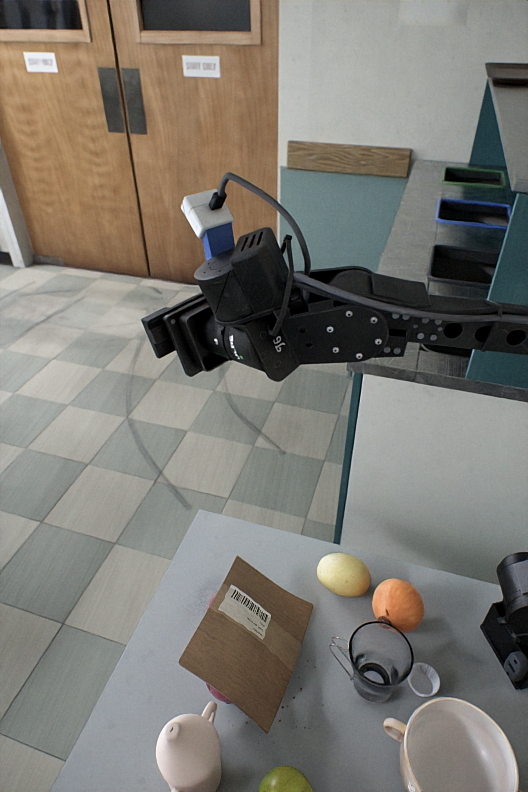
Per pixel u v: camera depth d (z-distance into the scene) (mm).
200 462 2112
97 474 2061
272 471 2071
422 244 1482
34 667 1468
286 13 2115
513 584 666
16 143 3177
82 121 2964
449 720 674
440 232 1556
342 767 651
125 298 3256
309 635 786
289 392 2481
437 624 799
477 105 2102
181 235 3206
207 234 463
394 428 1097
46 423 2308
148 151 2951
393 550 1332
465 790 625
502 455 1053
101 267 3540
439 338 449
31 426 2292
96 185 3181
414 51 2060
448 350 1196
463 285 1273
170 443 2202
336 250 2643
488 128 2093
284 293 431
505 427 1011
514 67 1837
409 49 2061
